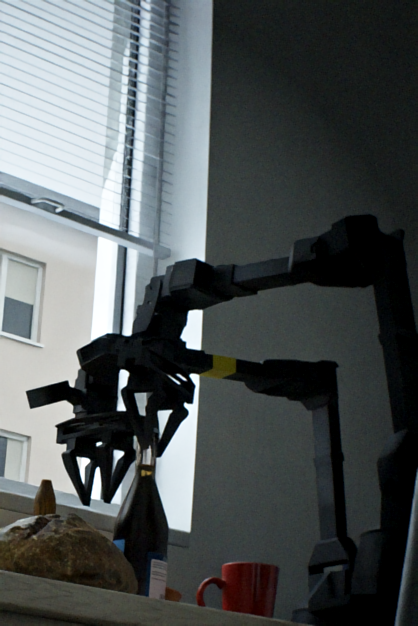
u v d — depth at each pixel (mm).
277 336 2484
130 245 2433
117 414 1828
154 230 2430
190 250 2443
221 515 2335
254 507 2383
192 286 1696
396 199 2765
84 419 1873
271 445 2431
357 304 2632
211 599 2293
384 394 2638
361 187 2703
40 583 1270
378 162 2751
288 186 2571
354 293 2633
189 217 2465
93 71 2454
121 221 2413
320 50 2706
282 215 2547
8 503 2088
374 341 2645
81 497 1880
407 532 1326
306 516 2456
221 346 2397
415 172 2823
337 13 2764
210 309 2396
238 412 2396
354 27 2790
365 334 2632
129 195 2535
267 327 2472
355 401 2583
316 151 2638
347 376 2581
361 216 1491
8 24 2342
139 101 2509
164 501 2357
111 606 1313
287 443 2456
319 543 2008
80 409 1864
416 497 1050
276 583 1829
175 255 2475
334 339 2575
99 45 2482
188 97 2539
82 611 1292
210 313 2394
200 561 2292
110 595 1314
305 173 2607
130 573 1449
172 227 2499
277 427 2447
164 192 2539
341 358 2579
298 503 2449
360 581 1360
